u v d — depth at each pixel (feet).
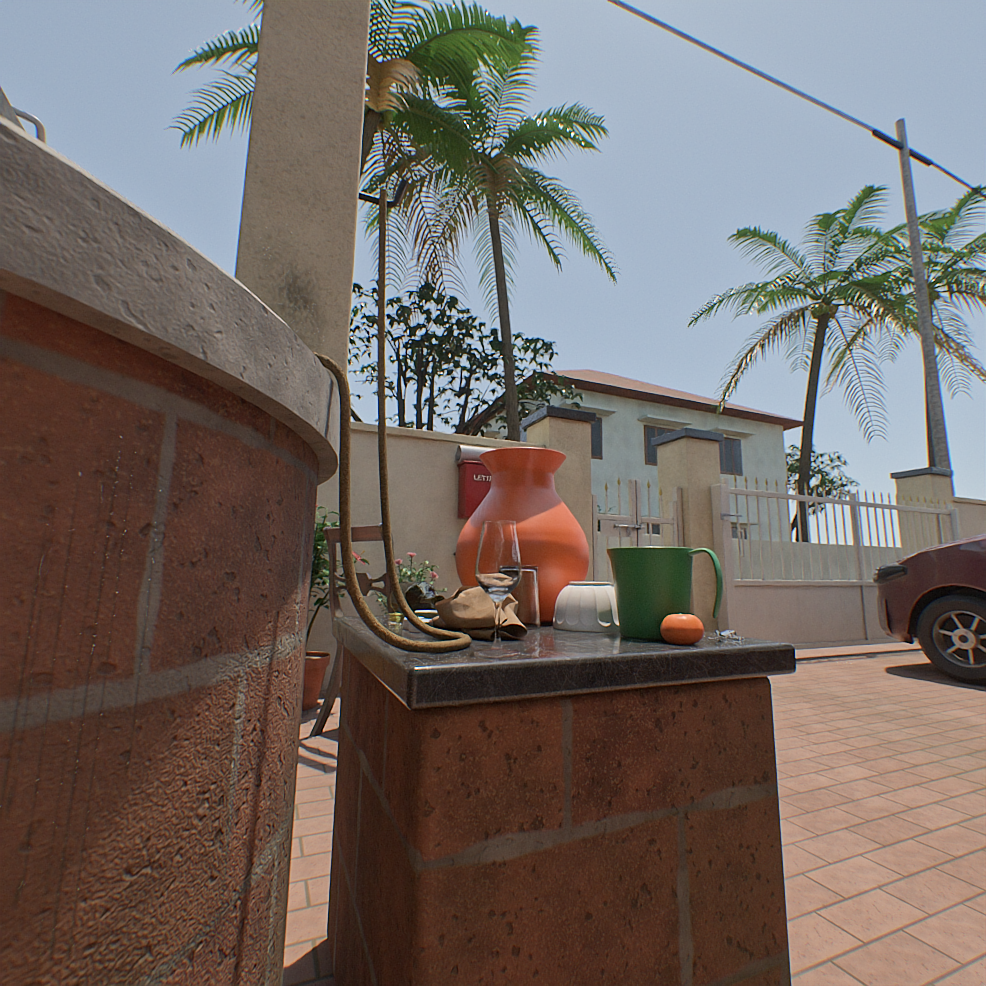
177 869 1.191
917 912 3.360
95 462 1.028
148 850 1.114
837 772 5.766
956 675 10.809
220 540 1.350
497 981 1.616
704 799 2.032
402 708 1.870
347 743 2.884
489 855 1.662
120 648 1.063
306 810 4.697
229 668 1.381
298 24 2.521
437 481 11.009
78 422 1.001
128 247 1.025
